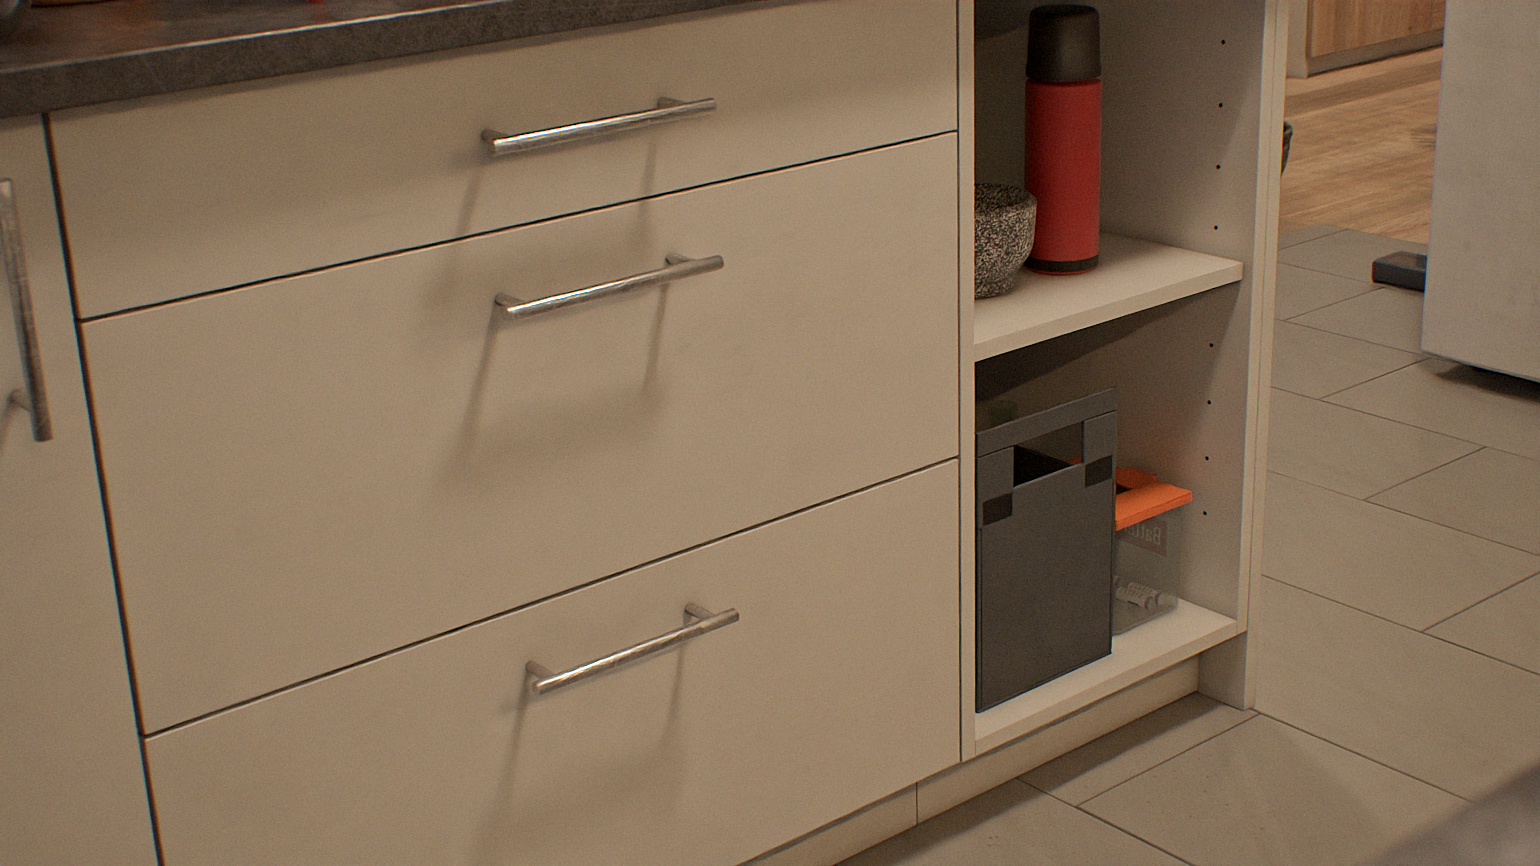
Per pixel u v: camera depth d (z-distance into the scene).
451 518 1.601
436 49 1.448
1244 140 2.133
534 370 1.617
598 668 1.674
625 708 1.762
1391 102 5.489
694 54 1.640
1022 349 2.458
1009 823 2.144
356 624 1.570
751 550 1.810
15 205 1.286
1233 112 2.135
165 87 1.331
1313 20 5.759
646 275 1.611
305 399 1.495
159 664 1.473
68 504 1.400
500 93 1.536
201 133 1.396
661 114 1.580
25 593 1.396
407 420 1.554
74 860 1.468
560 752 1.728
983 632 2.091
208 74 1.347
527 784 1.714
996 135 2.405
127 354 1.401
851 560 1.892
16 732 1.417
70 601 1.418
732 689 1.836
